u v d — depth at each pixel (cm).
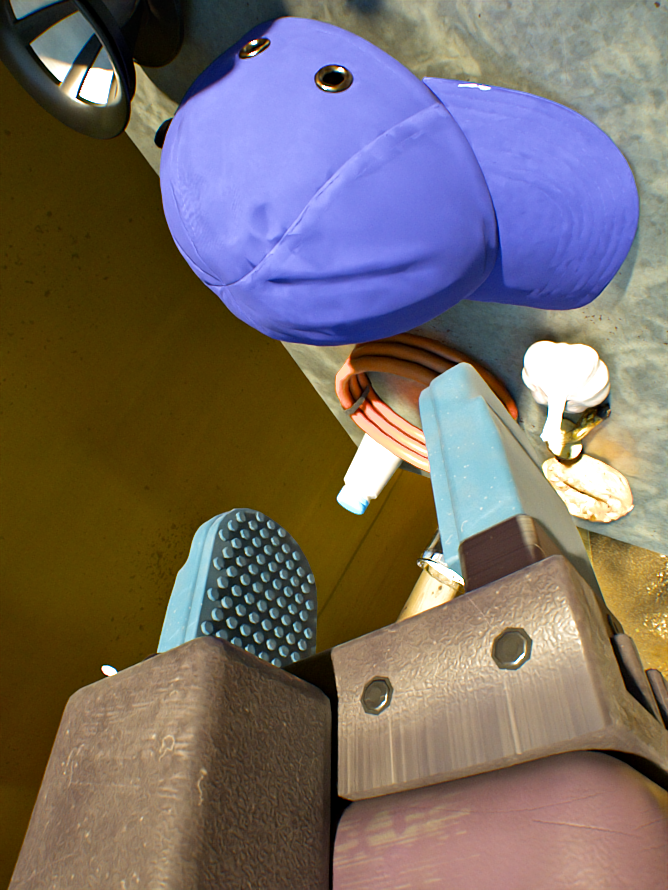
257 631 12.5
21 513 75.1
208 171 24.6
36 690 82.6
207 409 96.9
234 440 103.5
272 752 5.4
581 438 43.4
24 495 74.9
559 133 23.8
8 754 80.7
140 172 75.8
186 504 98.3
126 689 5.9
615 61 20.7
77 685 88.5
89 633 88.3
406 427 61.1
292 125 22.9
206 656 5.5
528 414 48.7
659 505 48.7
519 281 30.3
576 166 24.3
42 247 68.4
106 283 76.7
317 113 22.7
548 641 5.3
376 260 24.5
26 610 78.8
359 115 22.7
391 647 6.6
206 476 100.3
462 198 24.7
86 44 30.4
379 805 5.5
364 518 144.1
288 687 6.0
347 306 26.3
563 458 45.0
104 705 6.1
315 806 5.4
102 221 73.7
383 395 61.8
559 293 30.9
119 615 92.3
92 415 80.3
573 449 45.4
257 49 24.4
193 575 12.4
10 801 82.5
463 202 24.8
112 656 92.9
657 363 34.4
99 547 86.5
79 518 82.6
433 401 10.1
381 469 66.7
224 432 101.2
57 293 71.6
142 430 87.8
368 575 152.9
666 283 28.8
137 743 5.2
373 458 66.8
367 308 26.6
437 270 26.1
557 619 5.3
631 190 24.6
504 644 5.6
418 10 23.3
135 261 79.2
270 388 107.4
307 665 7.4
